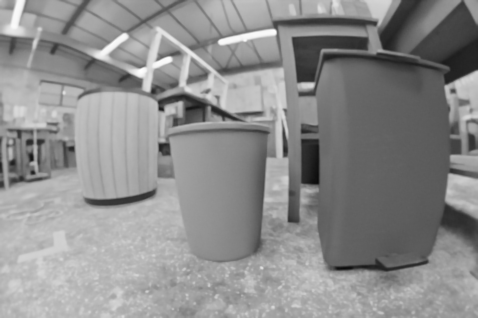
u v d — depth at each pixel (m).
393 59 0.200
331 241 0.285
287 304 0.230
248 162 0.359
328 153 0.321
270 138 5.518
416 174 0.212
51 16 1.271
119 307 0.186
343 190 0.265
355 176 0.254
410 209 0.219
